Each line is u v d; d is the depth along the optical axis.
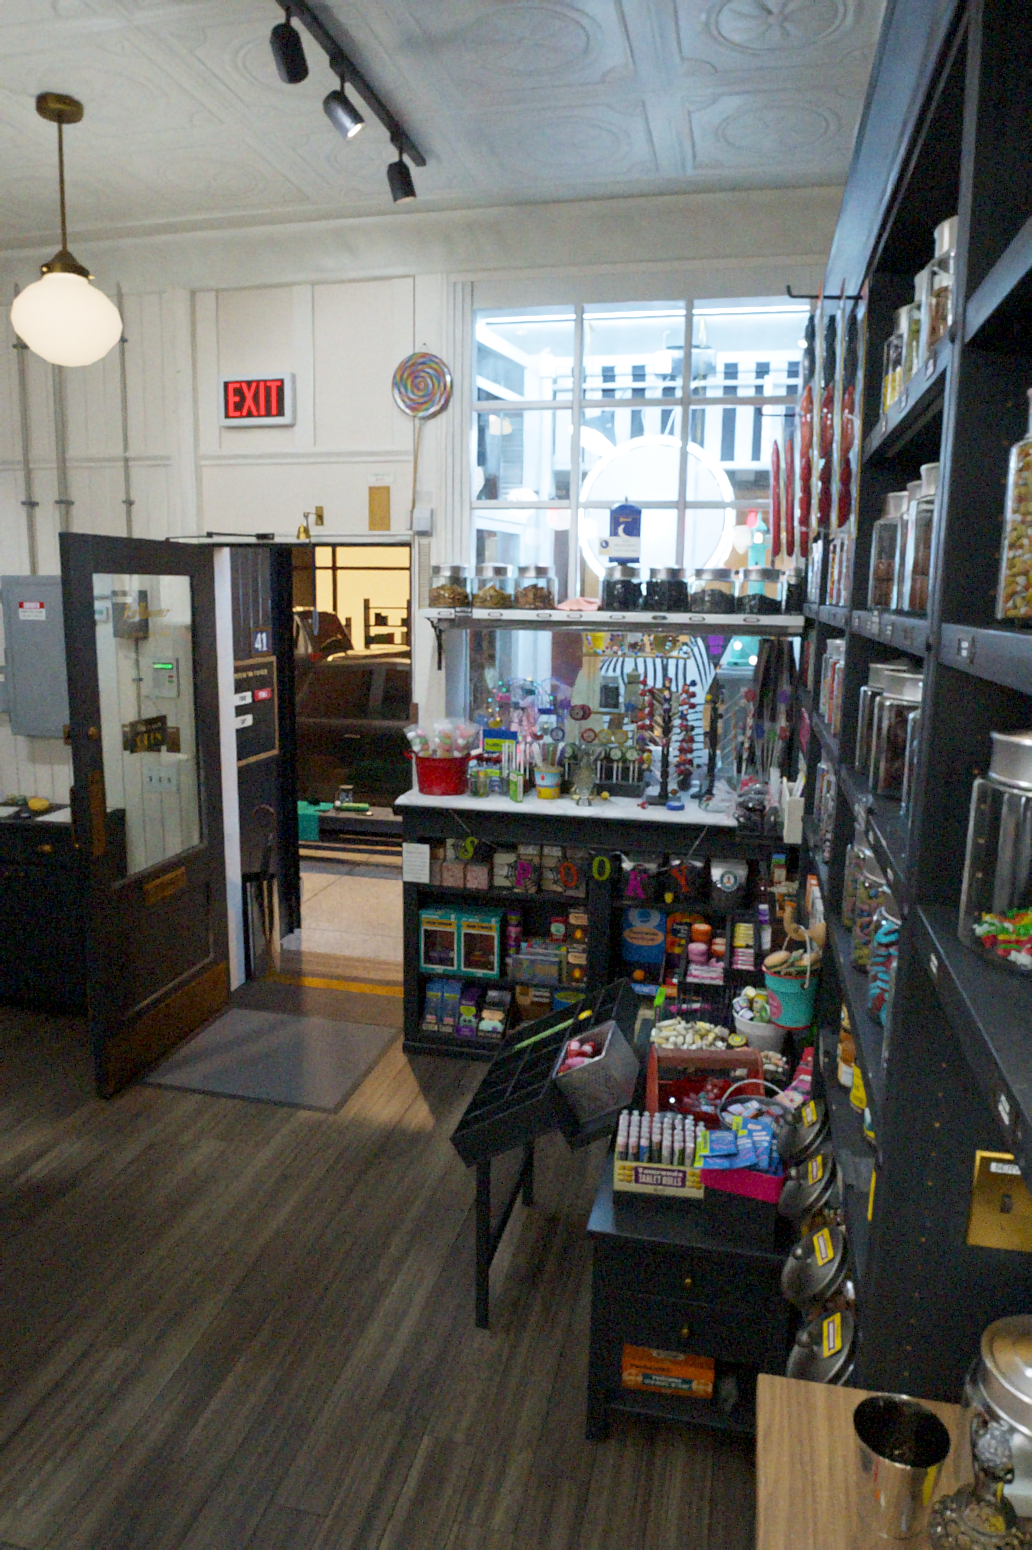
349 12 2.304
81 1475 2.068
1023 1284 1.102
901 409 1.339
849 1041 1.792
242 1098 3.680
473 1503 2.031
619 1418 2.257
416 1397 2.310
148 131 2.935
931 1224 1.114
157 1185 3.129
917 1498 0.892
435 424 3.852
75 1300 2.601
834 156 3.045
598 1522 1.990
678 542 3.728
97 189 3.370
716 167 3.154
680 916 3.939
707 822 3.612
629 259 3.572
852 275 1.937
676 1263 2.066
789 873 3.565
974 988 0.826
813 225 3.391
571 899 3.840
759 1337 2.053
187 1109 3.599
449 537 3.908
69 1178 3.152
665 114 2.790
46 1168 3.203
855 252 1.818
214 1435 2.186
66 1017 4.348
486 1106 2.637
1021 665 0.697
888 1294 1.140
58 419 4.156
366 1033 4.242
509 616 3.718
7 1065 3.893
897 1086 1.095
